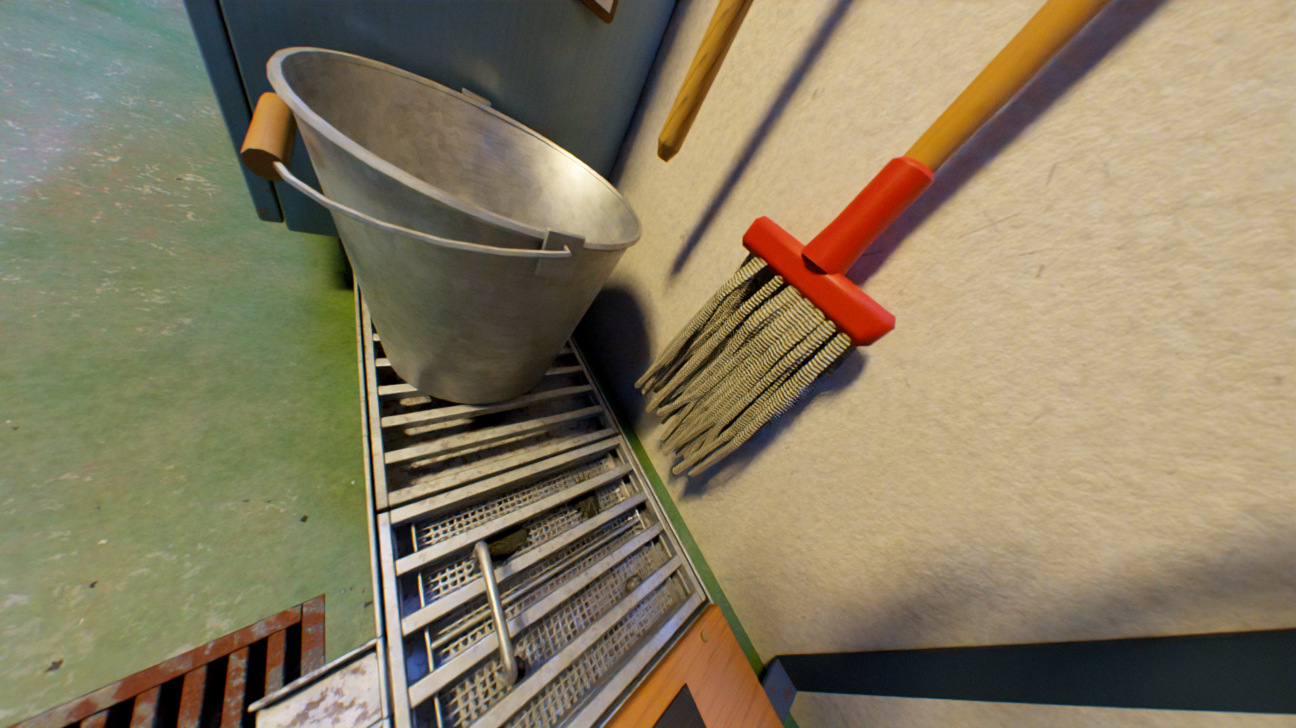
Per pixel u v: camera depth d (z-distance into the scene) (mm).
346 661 203
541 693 240
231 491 233
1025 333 182
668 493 439
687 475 408
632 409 488
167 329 279
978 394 199
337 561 236
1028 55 146
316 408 297
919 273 216
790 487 301
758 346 246
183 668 176
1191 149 140
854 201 203
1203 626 148
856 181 238
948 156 174
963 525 210
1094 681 170
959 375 205
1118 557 165
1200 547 147
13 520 179
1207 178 138
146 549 197
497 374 299
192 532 211
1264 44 126
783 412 279
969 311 199
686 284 379
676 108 248
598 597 304
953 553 215
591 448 375
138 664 170
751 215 306
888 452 239
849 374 254
